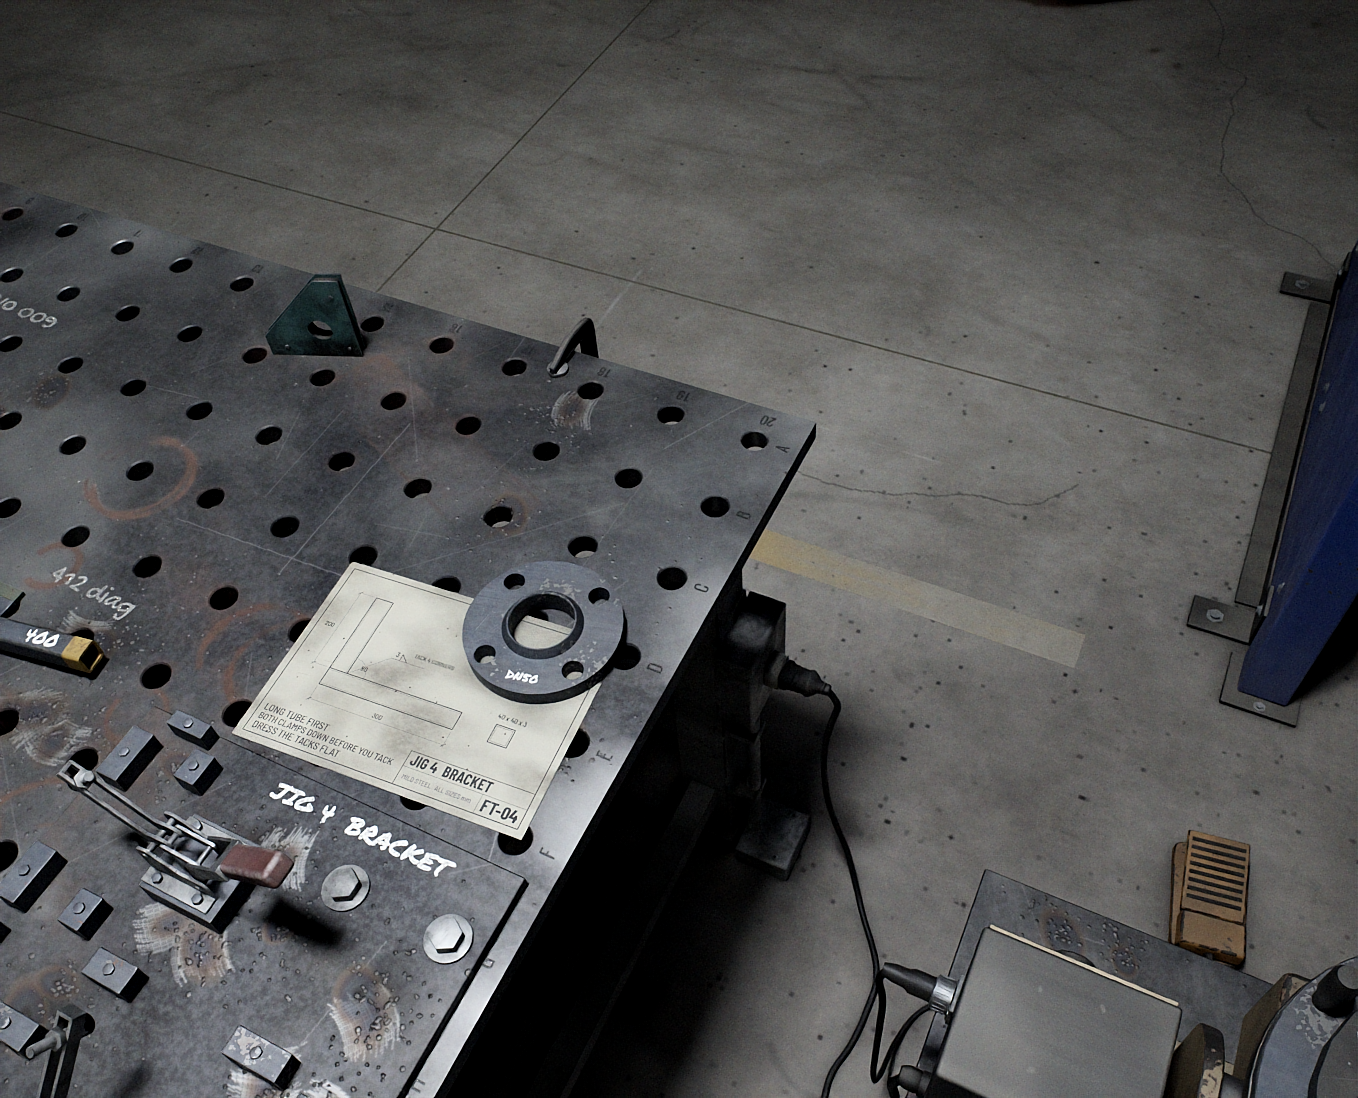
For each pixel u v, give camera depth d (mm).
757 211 2942
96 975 932
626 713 1086
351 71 3483
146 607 1199
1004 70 3259
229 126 3343
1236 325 2581
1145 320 2610
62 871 1012
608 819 1741
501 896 973
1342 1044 811
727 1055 1718
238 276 1522
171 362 1428
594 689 1103
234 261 1542
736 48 3421
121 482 1309
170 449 1336
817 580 2232
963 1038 912
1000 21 3417
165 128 3358
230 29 3687
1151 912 1805
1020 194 2915
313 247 2971
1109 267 2726
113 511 1283
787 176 3024
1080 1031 909
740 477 1254
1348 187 2848
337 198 3094
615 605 1139
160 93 3478
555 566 1173
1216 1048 892
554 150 3164
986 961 946
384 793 1052
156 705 1125
